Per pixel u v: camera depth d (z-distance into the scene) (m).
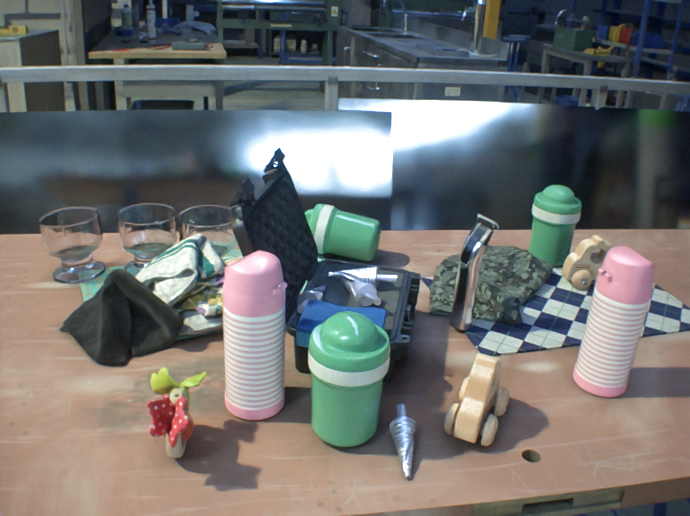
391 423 0.714
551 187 1.140
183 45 3.386
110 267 1.075
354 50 5.031
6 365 0.797
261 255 0.692
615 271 0.754
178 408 0.618
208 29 4.282
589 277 1.076
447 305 0.998
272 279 0.676
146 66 1.838
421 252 1.207
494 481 0.663
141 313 0.888
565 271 1.095
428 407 0.776
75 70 1.786
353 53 5.065
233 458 0.675
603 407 0.790
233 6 6.771
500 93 3.913
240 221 0.746
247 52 10.567
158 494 0.620
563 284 1.106
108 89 4.603
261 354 0.699
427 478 0.664
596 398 0.807
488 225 0.896
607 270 0.765
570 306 1.031
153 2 9.222
